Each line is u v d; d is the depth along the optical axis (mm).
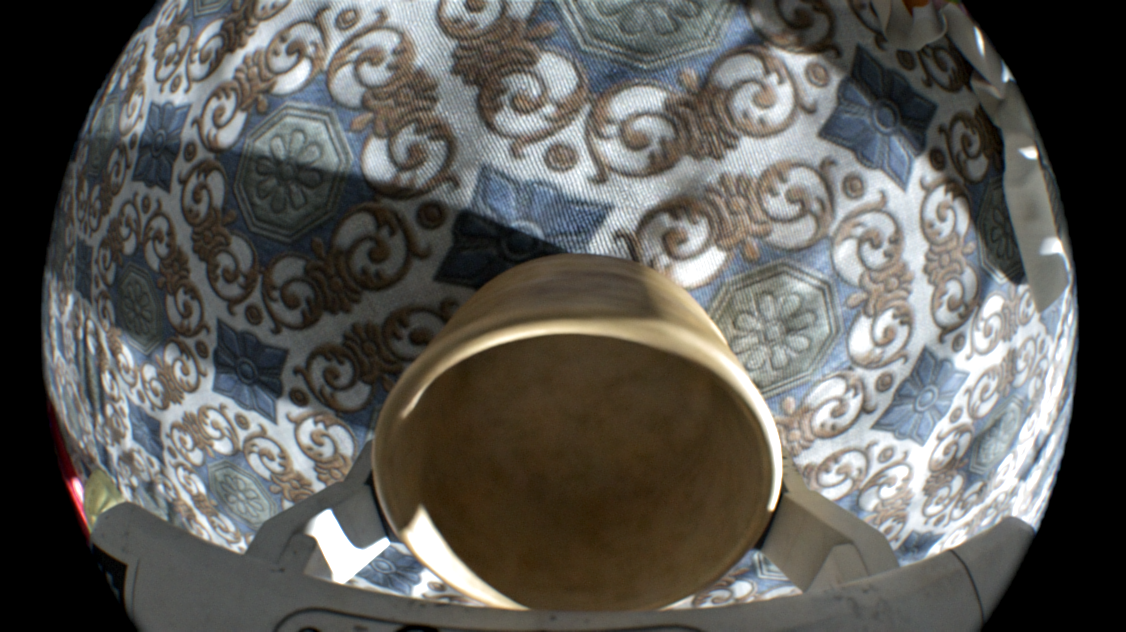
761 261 99
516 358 104
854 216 93
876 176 89
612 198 97
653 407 106
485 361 104
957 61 71
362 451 96
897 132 84
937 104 79
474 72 89
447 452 97
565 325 59
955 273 94
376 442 69
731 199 95
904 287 97
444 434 97
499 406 108
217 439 132
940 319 99
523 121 92
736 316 104
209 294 112
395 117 93
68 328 128
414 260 105
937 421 110
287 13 83
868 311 101
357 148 96
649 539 95
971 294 95
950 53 71
